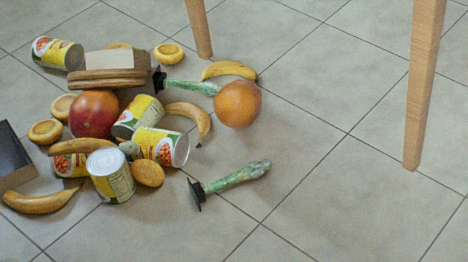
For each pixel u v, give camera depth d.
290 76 1.527
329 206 1.238
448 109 1.431
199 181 1.291
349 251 1.161
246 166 1.287
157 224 1.215
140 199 1.260
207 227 1.207
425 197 1.249
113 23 1.704
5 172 1.259
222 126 1.407
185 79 1.527
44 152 1.360
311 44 1.617
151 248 1.175
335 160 1.325
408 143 1.244
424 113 1.181
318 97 1.470
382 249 1.163
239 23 1.691
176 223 1.216
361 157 1.330
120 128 1.329
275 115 1.429
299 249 1.167
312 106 1.448
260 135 1.384
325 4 1.748
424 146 1.349
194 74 1.540
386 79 1.511
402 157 1.288
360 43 1.616
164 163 1.289
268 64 1.562
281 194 1.262
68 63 1.524
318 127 1.398
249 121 1.344
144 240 1.188
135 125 1.323
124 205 1.250
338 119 1.415
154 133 1.293
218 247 1.174
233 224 1.211
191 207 1.243
